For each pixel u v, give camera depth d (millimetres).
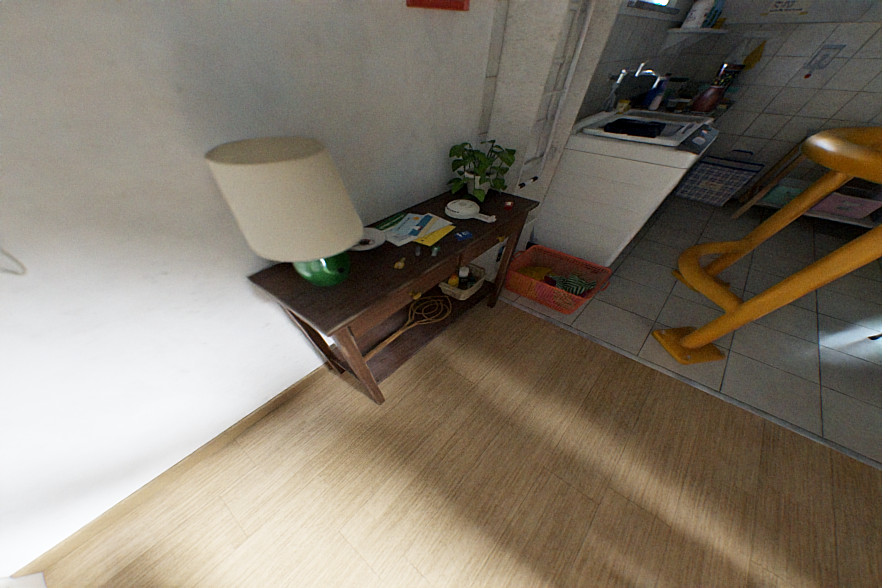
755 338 1469
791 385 1271
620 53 1526
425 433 1111
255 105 535
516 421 1147
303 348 1090
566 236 1775
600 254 1724
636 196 1395
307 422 1141
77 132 407
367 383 947
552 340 1454
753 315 1113
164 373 732
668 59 2208
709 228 2315
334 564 835
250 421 1107
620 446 1079
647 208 1402
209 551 855
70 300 512
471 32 781
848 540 880
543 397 1224
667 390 1251
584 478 1000
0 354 489
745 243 1500
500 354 1389
